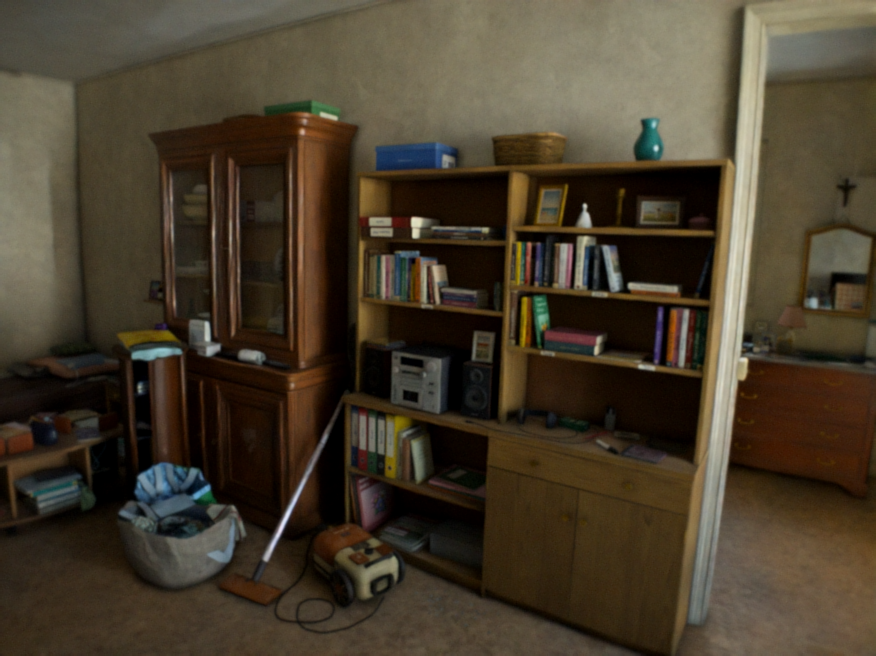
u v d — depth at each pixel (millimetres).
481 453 2884
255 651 2179
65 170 4675
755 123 2093
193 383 3338
